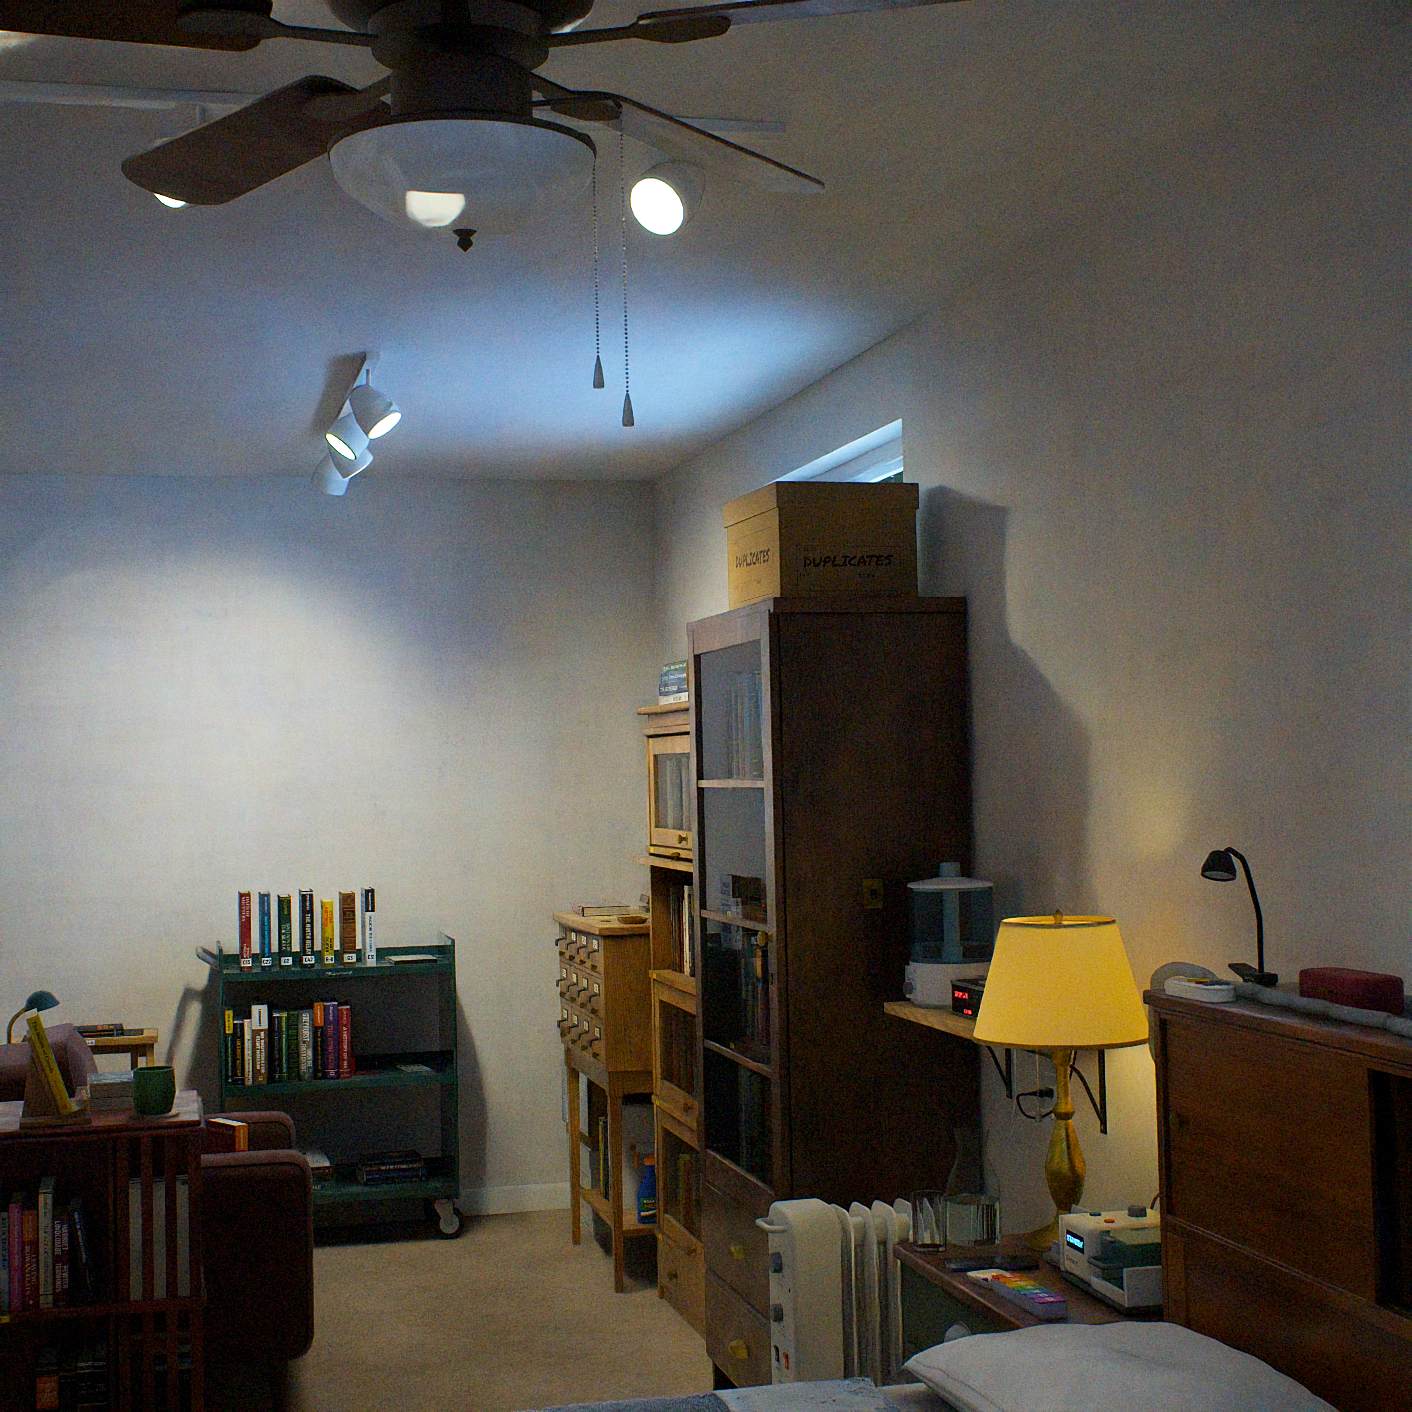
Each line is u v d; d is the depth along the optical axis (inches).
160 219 150.48
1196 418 139.26
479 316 184.39
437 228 82.52
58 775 272.04
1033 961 141.03
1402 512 116.52
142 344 193.26
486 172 78.85
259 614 278.61
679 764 231.92
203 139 95.08
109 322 183.76
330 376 210.49
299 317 183.27
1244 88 126.78
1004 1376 103.00
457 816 283.94
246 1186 193.38
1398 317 116.66
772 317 187.53
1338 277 122.46
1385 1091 117.44
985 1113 177.06
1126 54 120.09
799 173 99.75
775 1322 161.35
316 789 279.65
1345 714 122.38
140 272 165.98
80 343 192.29
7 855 270.28
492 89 80.36
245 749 277.65
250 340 192.44
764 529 185.11
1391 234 117.22
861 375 205.02
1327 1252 106.14
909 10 112.20
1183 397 140.97
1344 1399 104.55
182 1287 170.15
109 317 181.79
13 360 199.41
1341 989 109.99
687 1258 221.75
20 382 210.37
